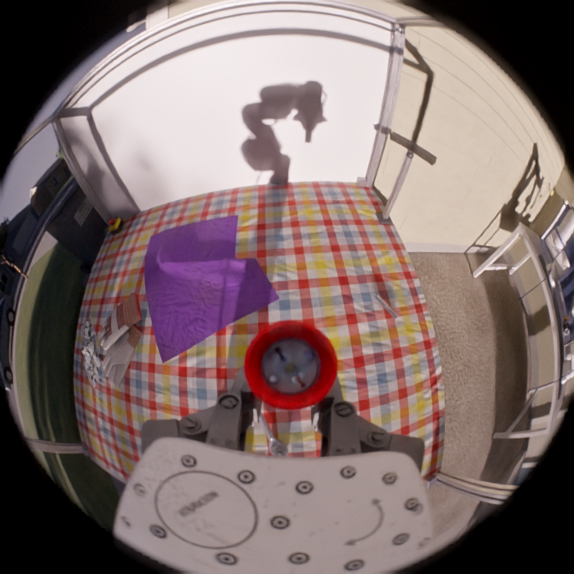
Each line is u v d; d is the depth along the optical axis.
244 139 0.596
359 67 0.300
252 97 0.433
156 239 0.686
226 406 0.073
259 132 0.576
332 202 0.744
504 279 1.371
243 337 0.510
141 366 0.458
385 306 0.528
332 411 0.073
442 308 1.266
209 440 0.053
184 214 0.744
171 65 0.207
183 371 0.462
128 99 0.251
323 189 0.786
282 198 0.757
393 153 0.715
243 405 0.080
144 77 0.199
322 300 0.554
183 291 0.573
